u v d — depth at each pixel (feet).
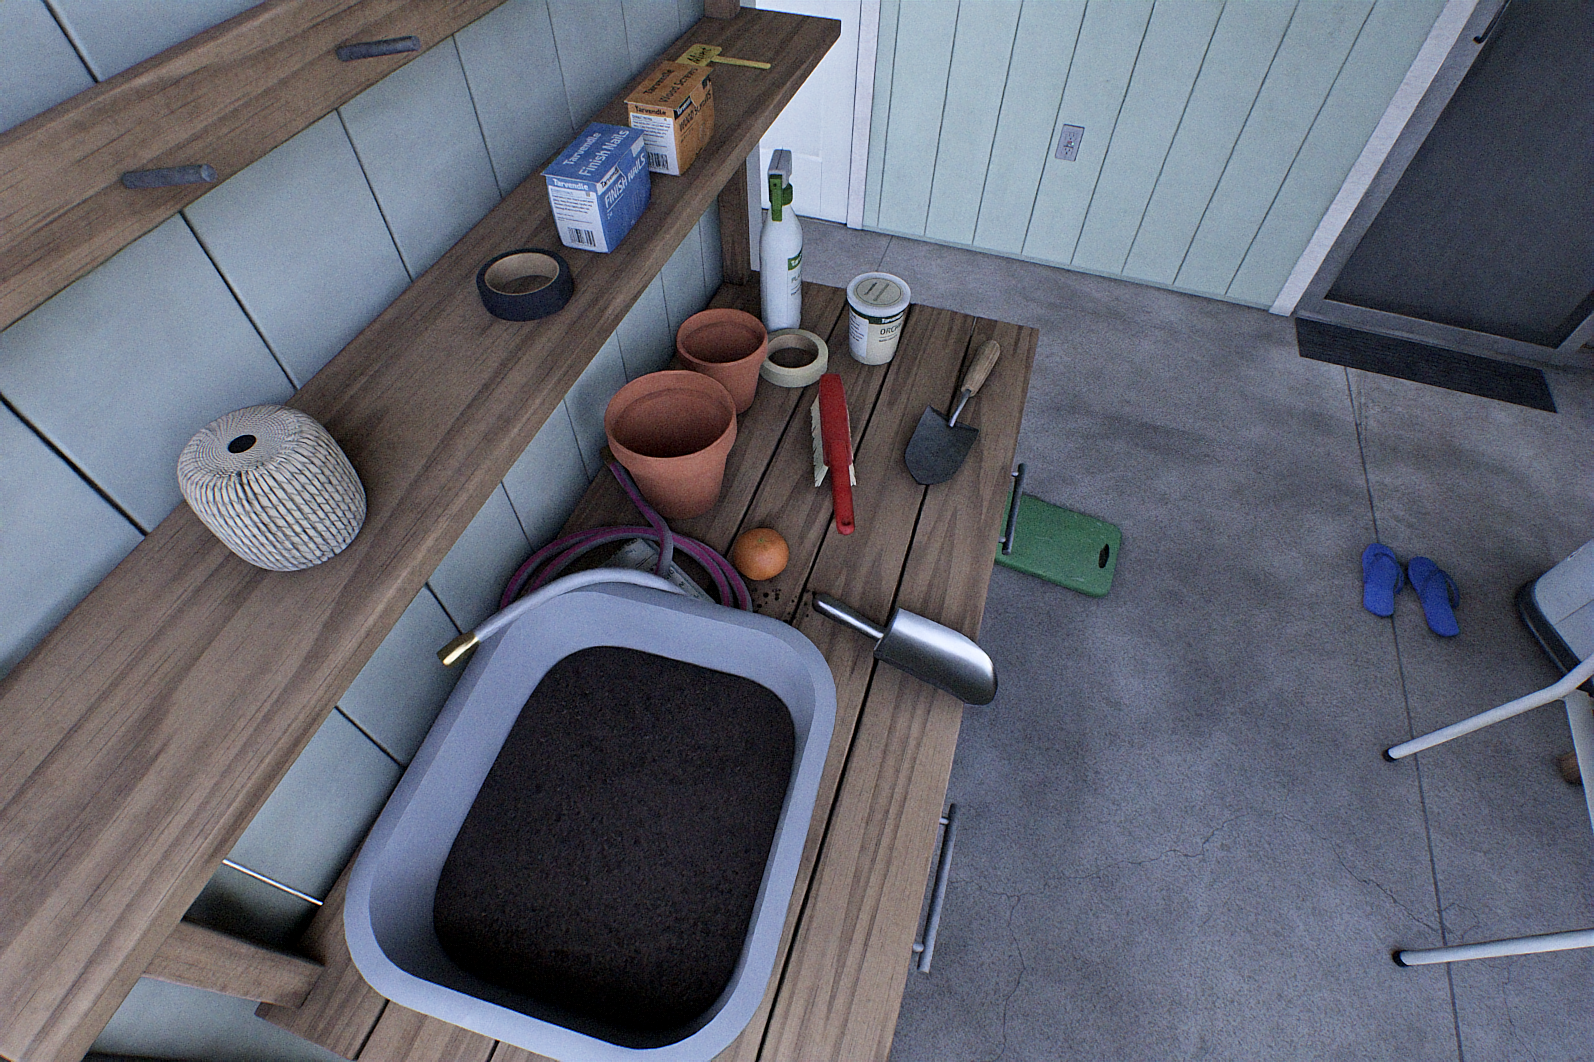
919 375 3.659
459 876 2.017
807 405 3.517
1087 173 8.414
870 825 2.370
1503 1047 4.454
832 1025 2.041
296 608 1.331
